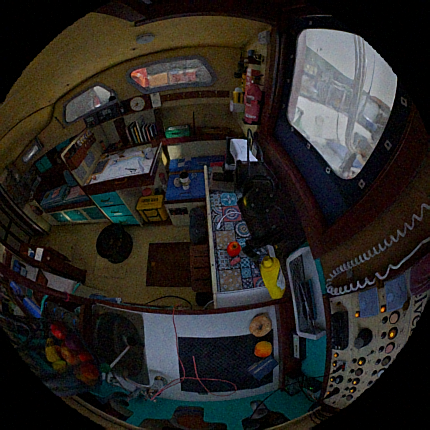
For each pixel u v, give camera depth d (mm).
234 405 205
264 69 450
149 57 553
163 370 349
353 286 187
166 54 560
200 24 250
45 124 609
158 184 1686
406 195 69
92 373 146
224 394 276
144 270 1435
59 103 548
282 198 565
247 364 365
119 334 522
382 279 109
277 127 583
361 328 117
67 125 817
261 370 321
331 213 338
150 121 1315
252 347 409
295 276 410
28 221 1194
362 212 186
